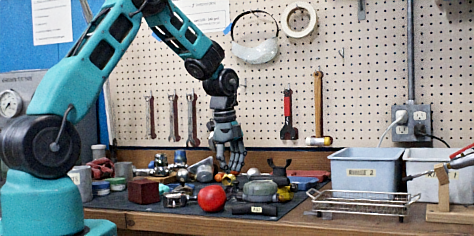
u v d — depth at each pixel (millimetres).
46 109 829
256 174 1417
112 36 934
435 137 1228
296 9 1446
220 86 1144
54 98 837
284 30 1442
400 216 903
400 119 1260
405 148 1399
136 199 1144
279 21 1502
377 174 1102
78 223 856
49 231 809
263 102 1539
